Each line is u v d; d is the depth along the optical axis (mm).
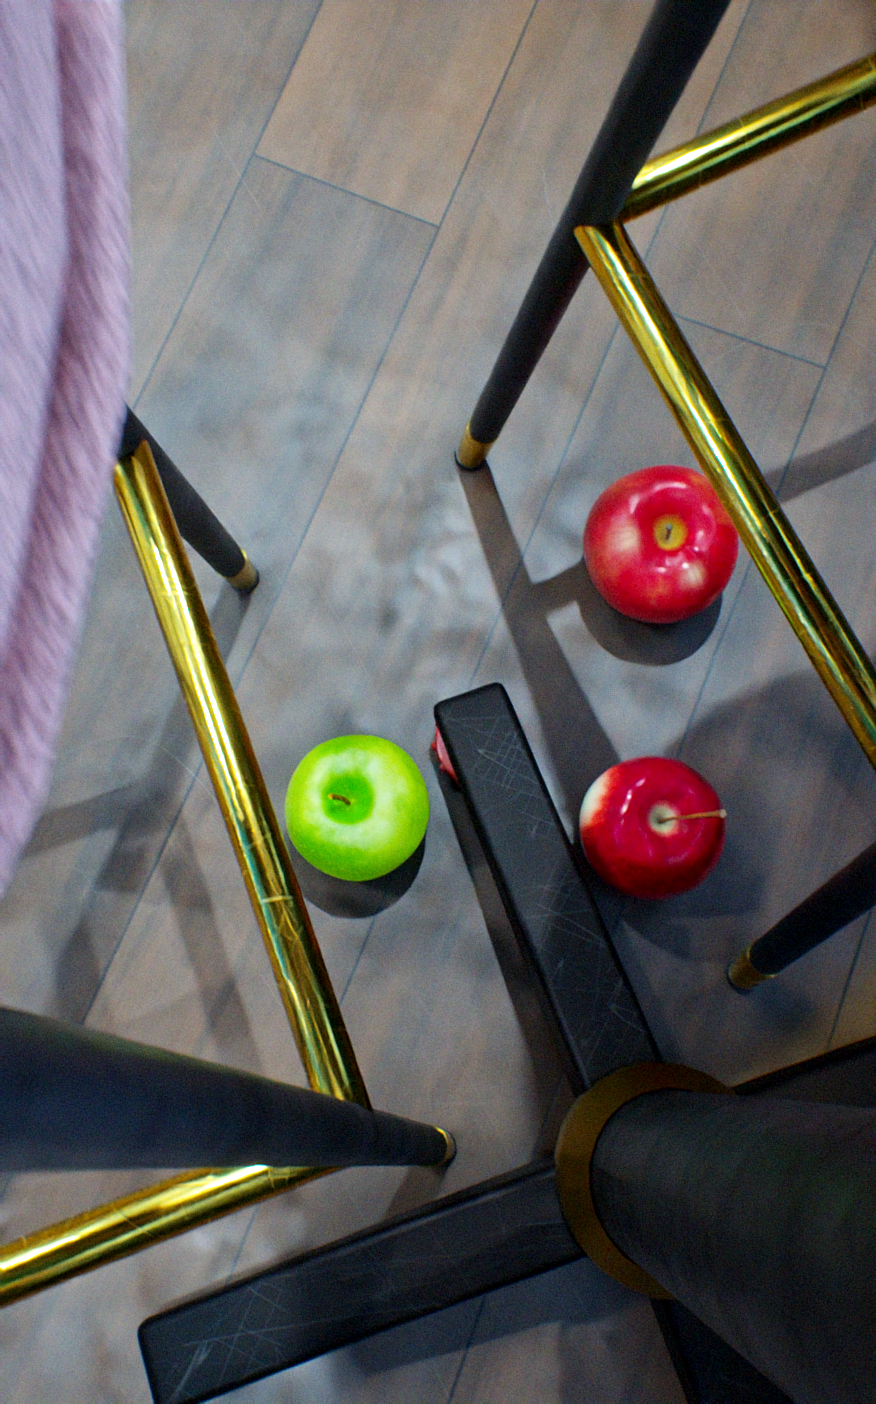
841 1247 290
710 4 467
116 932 800
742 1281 362
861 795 819
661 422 873
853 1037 788
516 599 846
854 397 877
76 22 120
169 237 901
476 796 761
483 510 860
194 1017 790
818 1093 703
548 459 867
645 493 780
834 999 793
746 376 880
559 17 937
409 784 755
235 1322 703
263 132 918
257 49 931
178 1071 278
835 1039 788
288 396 876
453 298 892
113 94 121
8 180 94
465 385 878
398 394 877
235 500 861
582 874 741
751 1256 353
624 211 597
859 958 798
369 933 800
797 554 558
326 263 897
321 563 851
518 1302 757
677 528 792
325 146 916
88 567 112
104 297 115
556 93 924
